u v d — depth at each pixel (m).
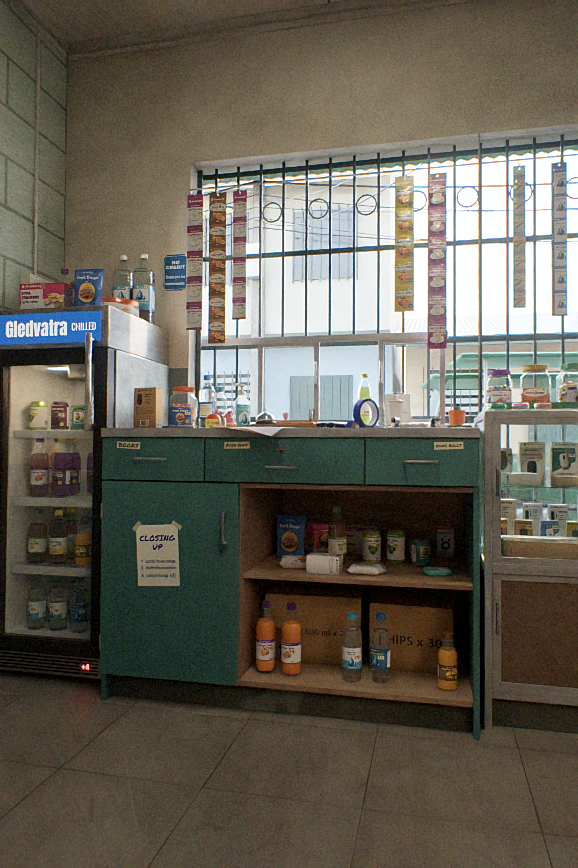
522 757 1.713
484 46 2.431
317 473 1.920
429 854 1.301
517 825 1.403
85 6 2.582
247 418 2.512
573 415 1.851
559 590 1.855
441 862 1.276
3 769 1.632
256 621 2.166
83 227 2.801
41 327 2.238
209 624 1.986
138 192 2.745
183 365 2.678
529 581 1.874
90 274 2.283
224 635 1.974
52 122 2.728
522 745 1.782
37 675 2.302
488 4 2.432
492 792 1.537
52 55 2.729
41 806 1.466
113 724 1.900
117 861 1.273
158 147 2.729
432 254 2.377
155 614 2.027
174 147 2.712
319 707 1.963
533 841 1.346
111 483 2.074
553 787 1.562
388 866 1.263
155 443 2.042
